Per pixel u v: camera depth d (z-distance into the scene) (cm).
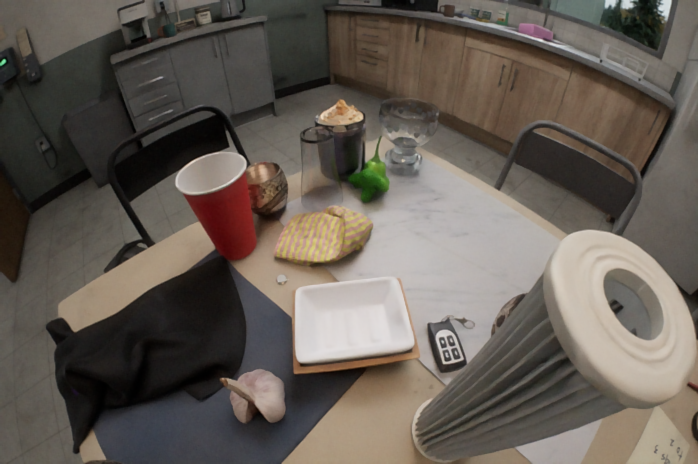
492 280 36.9
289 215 45.9
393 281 31.2
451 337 30.3
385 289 31.6
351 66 273.6
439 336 30.5
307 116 248.9
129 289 36.0
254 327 32.8
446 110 218.8
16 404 71.2
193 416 25.2
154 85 165.4
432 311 34.0
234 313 33.7
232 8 179.5
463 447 15.4
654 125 103.4
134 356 26.1
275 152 204.5
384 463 22.9
